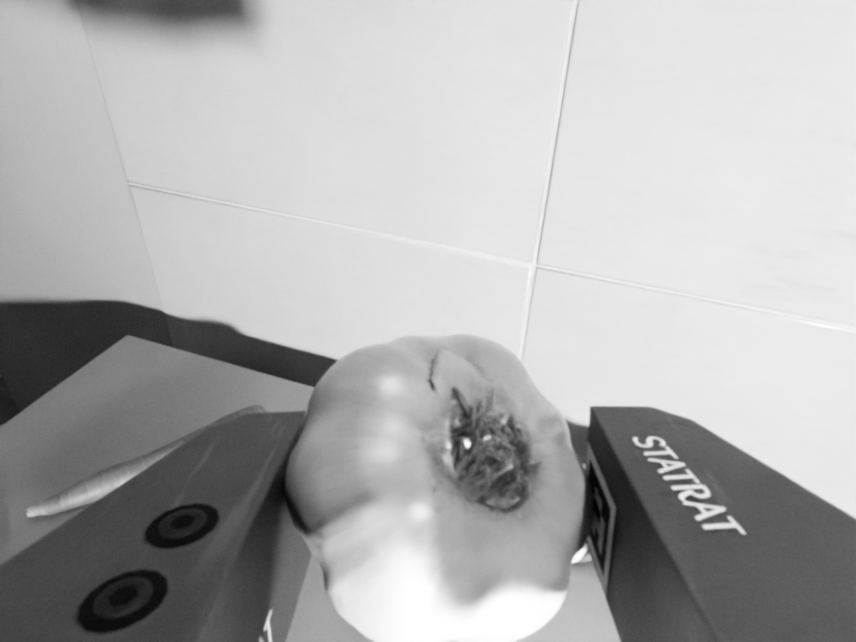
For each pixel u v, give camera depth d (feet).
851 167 1.187
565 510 0.291
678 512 0.237
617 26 1.194
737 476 0.261
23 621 0.195
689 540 0.221
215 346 2.179
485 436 0.276
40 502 1.359
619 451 0.282
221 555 0.220
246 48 1.498
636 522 0.251
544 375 1.729
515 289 1.606
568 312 1.588
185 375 1.804
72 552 0.226
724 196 1.296
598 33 1.212
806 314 1.373
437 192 1.530
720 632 0.182
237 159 1.691
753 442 1.608
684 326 1.495
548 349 1.675
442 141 1.451
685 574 0.205
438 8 1.292
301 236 1.763
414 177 1.530
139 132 1.761
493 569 0.262
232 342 2.133
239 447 0.296
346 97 1.476
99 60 1.672
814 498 0.245
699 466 0.269
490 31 1.281
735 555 0.214
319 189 1.650
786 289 1.358
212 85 1.589
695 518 0.234
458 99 1.383
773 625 0.184
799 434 1.547
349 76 1.444
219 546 0.225
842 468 1.558
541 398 0.325
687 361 1.545
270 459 0.283
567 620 1.221
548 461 0.297
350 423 0.263
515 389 0.305
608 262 1.470
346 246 1.725
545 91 1.308
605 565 0.299
